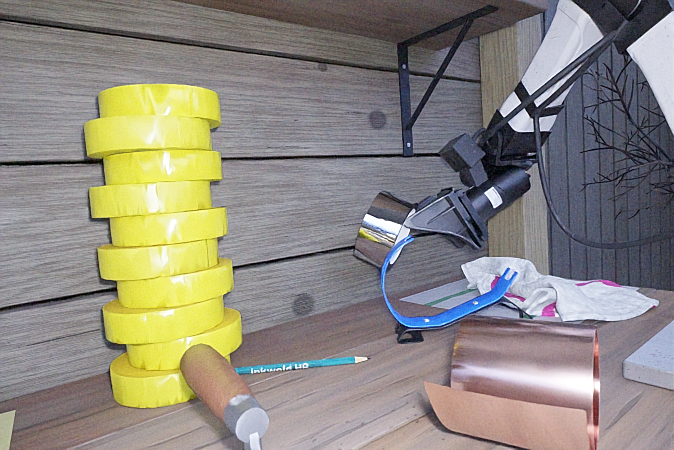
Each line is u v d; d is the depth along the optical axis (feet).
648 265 5.826
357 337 1.884
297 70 2.230
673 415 1.133
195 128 1.421
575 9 1.745
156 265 1.383
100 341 1.726
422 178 2.797
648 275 5.833
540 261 3.093
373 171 2.550
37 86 1.586
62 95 1.632
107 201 1.377
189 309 1.416
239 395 0.908
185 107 1.399
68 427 1.295
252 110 2.088
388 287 2.642
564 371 0.944
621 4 1.523
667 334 1.515
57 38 1.619
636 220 5.552
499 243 3.131
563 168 4.422
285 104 2.194
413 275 2.768
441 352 1.649
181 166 1.428
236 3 1.917
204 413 1.316
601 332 1.739
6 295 1.546
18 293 1.567
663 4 1.430
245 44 2.059
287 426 1.210
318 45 2.303
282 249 2.203
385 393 1.359
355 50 2.450
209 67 1.960
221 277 1.521
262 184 2.128
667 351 1.379
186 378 1.101
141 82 1.793
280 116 2.179
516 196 2.320
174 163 1.416
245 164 2.073
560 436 0.830
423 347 1.712
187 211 1.455
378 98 2.560
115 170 1.420
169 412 1.343
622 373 1.382
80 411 1.390
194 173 1.456
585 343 0.966
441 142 2.897
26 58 1.565
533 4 2.190
